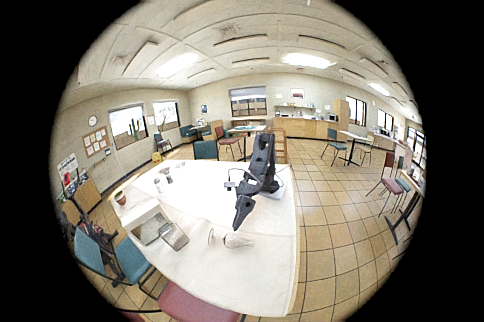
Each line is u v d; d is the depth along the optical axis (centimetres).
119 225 85.4
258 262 21.0
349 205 91.8
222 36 117.0
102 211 95.4
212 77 376.2
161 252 21.4
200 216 37.9
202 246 26.4
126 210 36.3
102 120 129.8
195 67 247.4
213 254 24.0
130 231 18.4
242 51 190.0
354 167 165.6
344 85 245.4
